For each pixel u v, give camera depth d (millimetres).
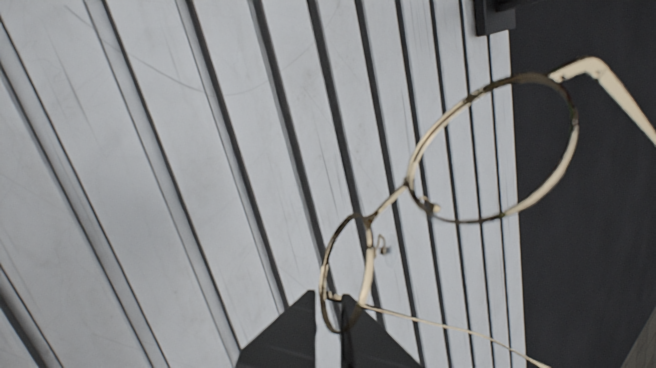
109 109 182
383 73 289
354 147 282
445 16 324
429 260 361
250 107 227
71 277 183
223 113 224
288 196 252
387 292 330
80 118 176
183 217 223
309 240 269
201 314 227
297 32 239
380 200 308
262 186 239
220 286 231
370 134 290
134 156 192
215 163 218
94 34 174
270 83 245
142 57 188
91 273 188
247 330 248
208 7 203
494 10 347
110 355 199
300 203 259
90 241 193
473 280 418
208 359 234
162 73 194
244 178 238
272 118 237
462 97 356
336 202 279
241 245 236
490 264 436
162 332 214
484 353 459
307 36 243
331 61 258
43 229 173
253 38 221
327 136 265
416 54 309
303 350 115
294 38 238
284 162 247
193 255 230
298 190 257
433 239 365
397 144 310
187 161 208
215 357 236
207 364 234
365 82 279
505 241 451
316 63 251
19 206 167
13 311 180
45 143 178
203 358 232
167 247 209
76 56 171
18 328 178
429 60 319
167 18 192
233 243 233
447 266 382
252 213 251
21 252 169
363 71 277
